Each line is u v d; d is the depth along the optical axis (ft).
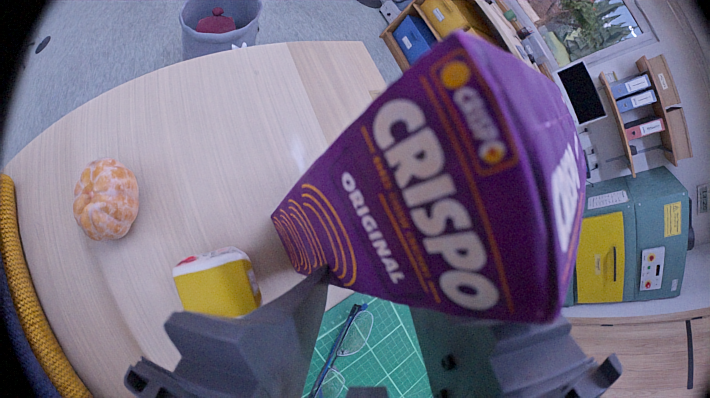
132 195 0.376
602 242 3.047
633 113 2.710
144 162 0.475
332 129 0.846
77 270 0.281
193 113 0.577
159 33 2.412
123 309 0.366
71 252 0.275
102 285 0.336
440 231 0.166
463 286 0.168
